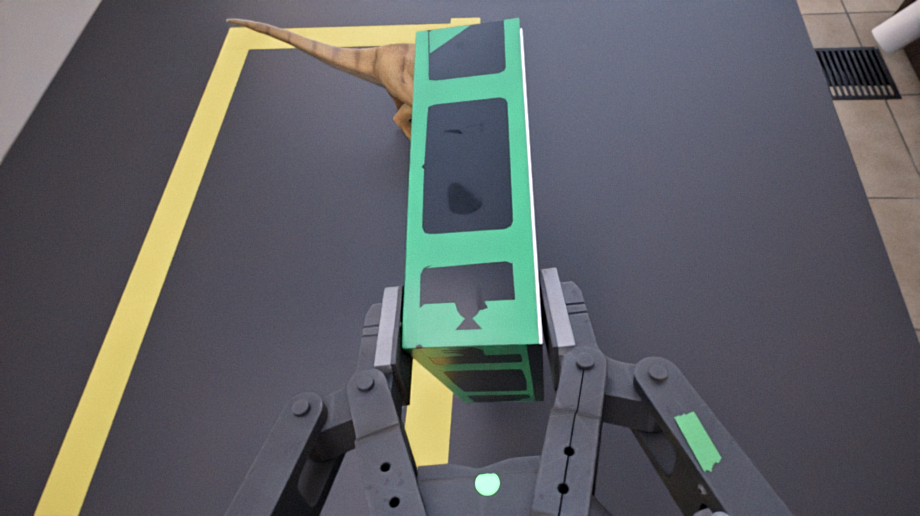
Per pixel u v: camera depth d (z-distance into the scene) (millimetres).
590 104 455
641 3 512
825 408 320
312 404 146
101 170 468
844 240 373
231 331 381
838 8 1517
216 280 403
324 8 552
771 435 316
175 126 487
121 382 369
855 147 1282
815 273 363
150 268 413
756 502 109
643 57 477
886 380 325
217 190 445
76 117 504
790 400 324
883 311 346
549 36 501
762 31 479
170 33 554
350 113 475
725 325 351
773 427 318
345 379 356
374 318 176
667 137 431
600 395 134
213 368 368
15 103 497
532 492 119
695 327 352
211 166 459
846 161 404
